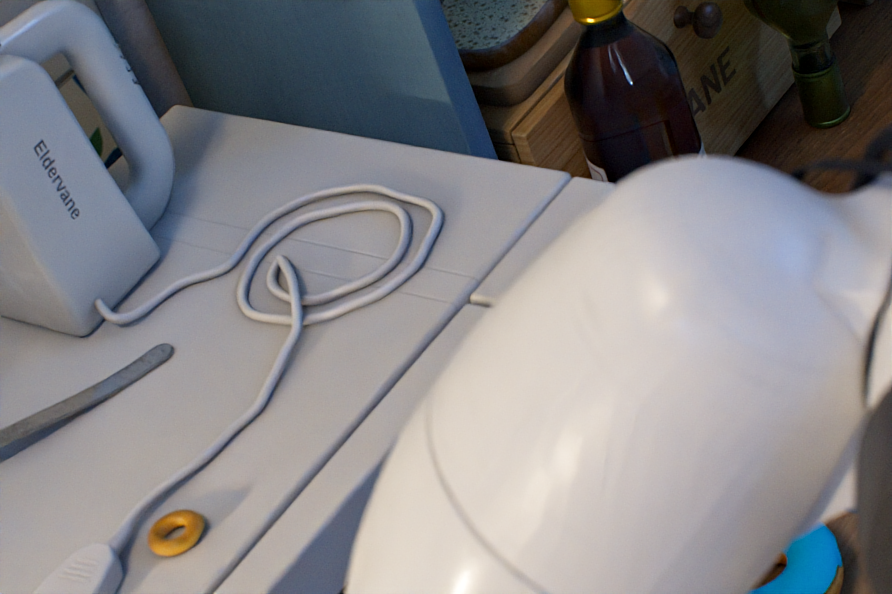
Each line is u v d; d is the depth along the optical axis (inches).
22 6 60.83
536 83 61.97
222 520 48.61
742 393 24.24
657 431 24.57
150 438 51.43
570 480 25.15
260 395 51.03
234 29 62.33
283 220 56.31
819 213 25.35
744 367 24.17
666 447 24.62
